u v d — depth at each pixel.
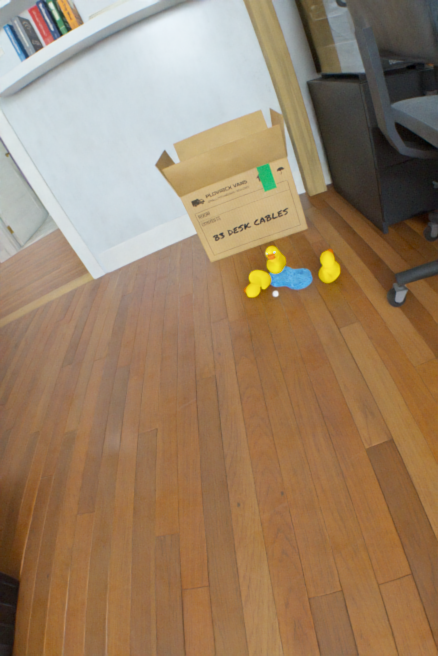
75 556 0.655
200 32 1.072
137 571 0.594
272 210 1.239
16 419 1.105
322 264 0.996
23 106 1.133
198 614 0.504
